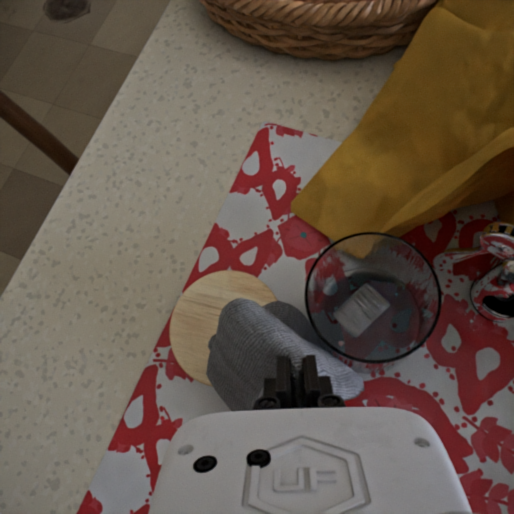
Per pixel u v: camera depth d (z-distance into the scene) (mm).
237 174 426
